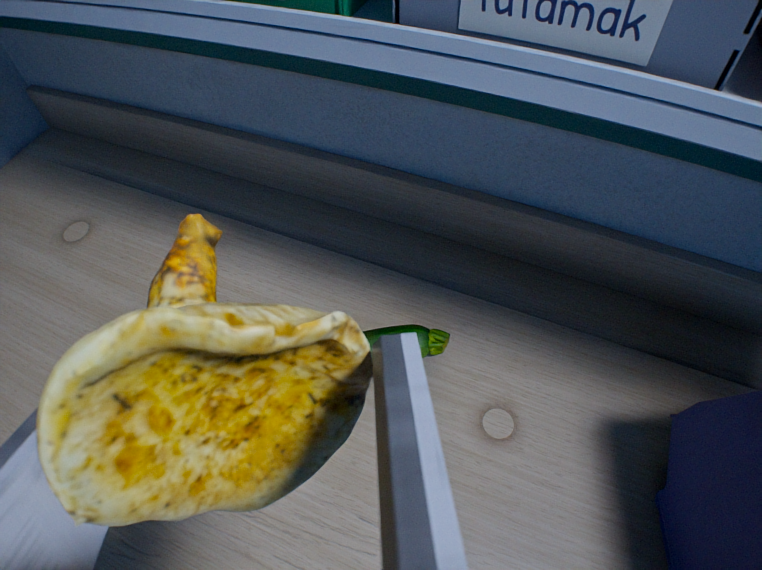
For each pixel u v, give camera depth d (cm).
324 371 9.6
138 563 34.7
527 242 47.8
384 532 5.3
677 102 15.3
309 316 8.2
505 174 44.5
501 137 41.6
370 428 40.6
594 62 15.7
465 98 40.0
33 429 7.3
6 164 65.4
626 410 40.3
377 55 19.0
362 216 55.4
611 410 40.3
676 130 16.1
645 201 40.1
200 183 60.2
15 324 48.5
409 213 51.9
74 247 54.7
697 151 34.6
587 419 40.0
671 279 43.3
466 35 17.5
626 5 14.3
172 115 57.7
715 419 28.6
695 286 42.6
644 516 35.1
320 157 51.3
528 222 45.6
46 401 6.4
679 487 32.0
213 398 9.0
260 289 49.8
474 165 45.3
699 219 39.0
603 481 36.9
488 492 37.0
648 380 41.8
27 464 6.7
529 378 42.6
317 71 44.2
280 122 51.6
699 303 44.0
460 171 46.6
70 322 48.3
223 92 51.5
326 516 36.5
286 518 36.5
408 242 52.7
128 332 6.4
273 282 50.3
